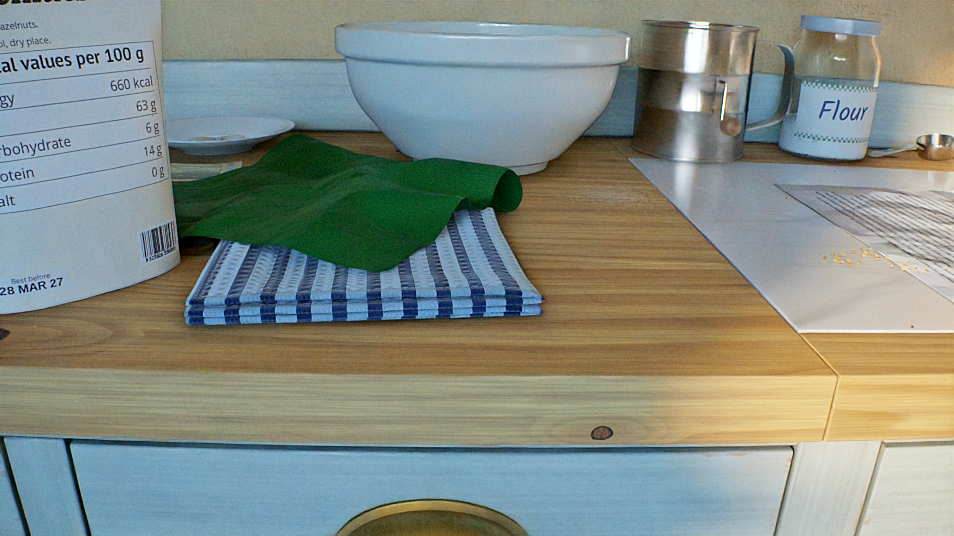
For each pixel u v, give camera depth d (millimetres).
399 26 714
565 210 535
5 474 345
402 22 716
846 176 676
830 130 719
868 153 775
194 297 339
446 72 536
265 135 664
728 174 661
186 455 343
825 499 365
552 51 529
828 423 319
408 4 772
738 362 320
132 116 364
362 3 770
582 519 363
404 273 383
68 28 339
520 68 533
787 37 795
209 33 775
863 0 781
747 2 780
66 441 342
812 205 568
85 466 344
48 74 332
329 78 778
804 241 484
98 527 357
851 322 362
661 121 704
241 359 311
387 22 704
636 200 566
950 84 817
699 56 668
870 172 699
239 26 773
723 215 535
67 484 348
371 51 550
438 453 347
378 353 320
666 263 439
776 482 359
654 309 372
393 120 584
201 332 333
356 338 333
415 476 351
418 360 315
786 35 794
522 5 776
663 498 360
